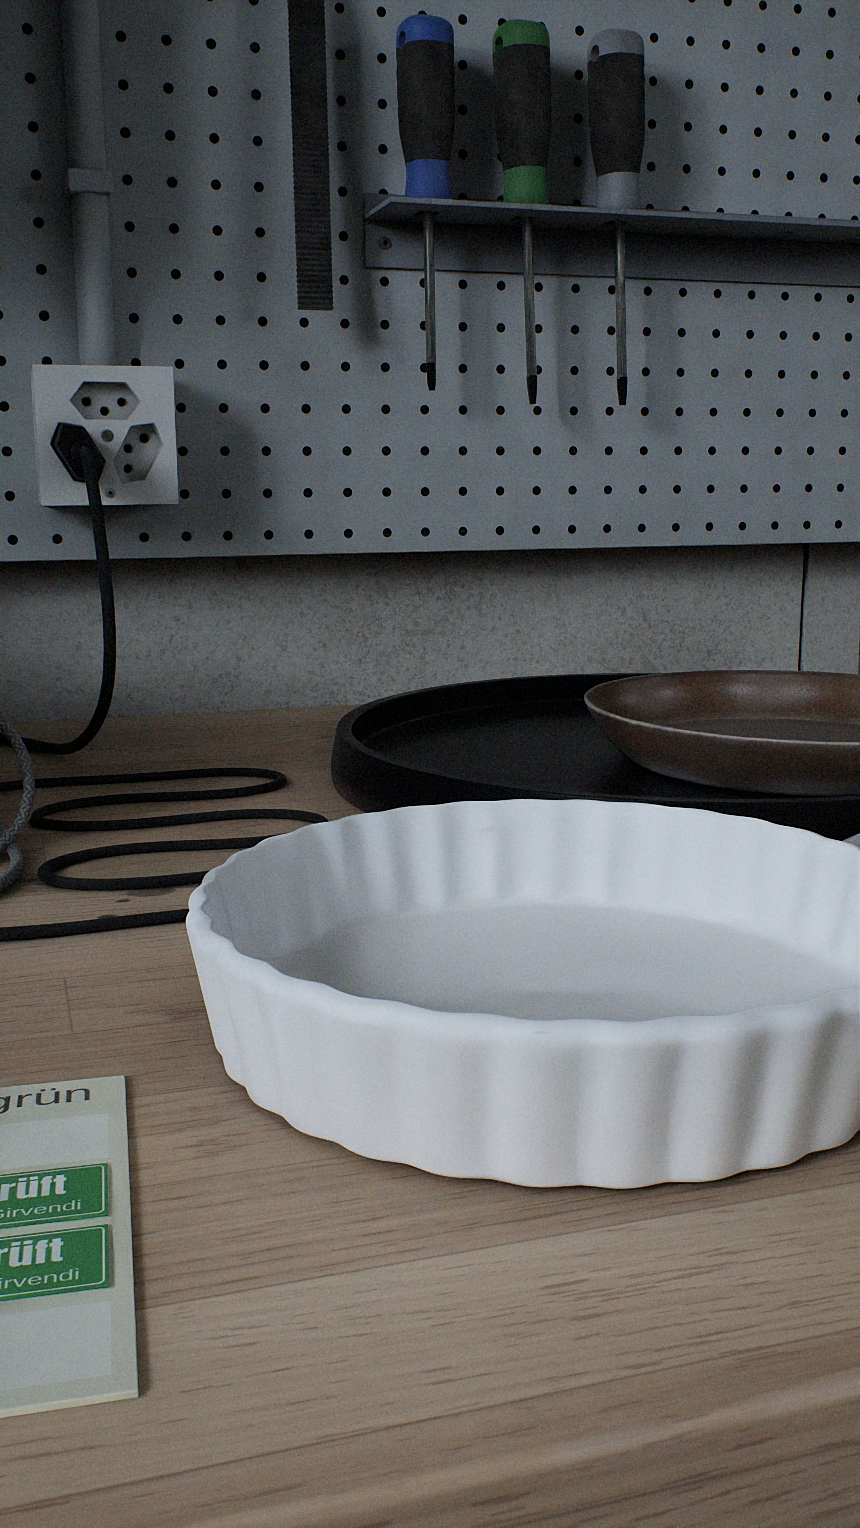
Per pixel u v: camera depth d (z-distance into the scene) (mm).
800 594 1018
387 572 922
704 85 870
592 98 820
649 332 891
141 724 842
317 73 774
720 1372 236
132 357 800
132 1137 320
